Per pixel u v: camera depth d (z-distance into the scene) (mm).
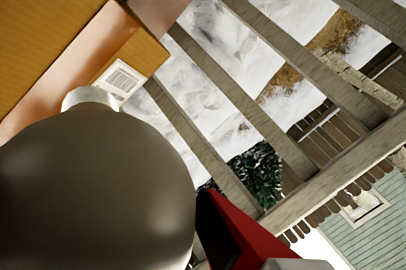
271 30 439
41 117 293
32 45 227
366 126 362
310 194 351
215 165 462
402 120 312
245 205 430
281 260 54
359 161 328
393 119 316
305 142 4033
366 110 363
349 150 336
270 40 438
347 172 333
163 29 471
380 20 366
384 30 375
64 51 248
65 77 271
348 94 376
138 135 61
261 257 56
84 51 261
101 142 54
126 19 262
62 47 245
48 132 55
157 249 50
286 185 4096
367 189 3581
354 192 3675
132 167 53
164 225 52
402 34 353
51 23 223
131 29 275
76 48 253
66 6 220
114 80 318
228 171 458
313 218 3879
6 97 250
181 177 65
